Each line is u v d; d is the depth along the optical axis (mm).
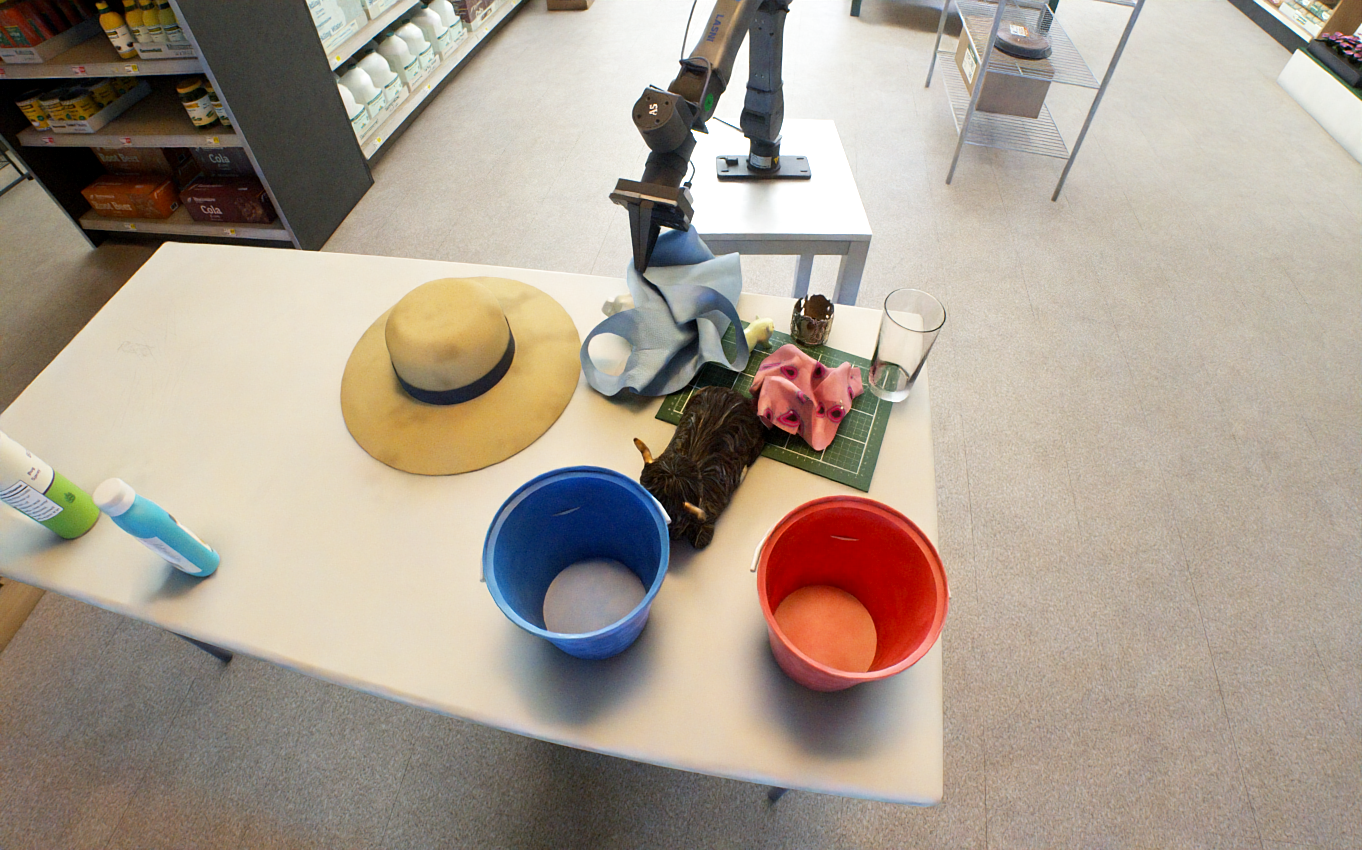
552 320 991
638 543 693
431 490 818
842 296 1237
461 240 2321
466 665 680
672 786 1235
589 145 2709
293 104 2025
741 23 864
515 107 2958
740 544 767
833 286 2129
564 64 3249
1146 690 1302
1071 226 2352
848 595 720
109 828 1149
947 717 1299
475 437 856
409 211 2451
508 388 899
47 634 1404
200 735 1272
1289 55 3618
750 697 657
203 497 811
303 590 731
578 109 2920
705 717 645
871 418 873
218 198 2129
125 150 2205
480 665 680
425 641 696
